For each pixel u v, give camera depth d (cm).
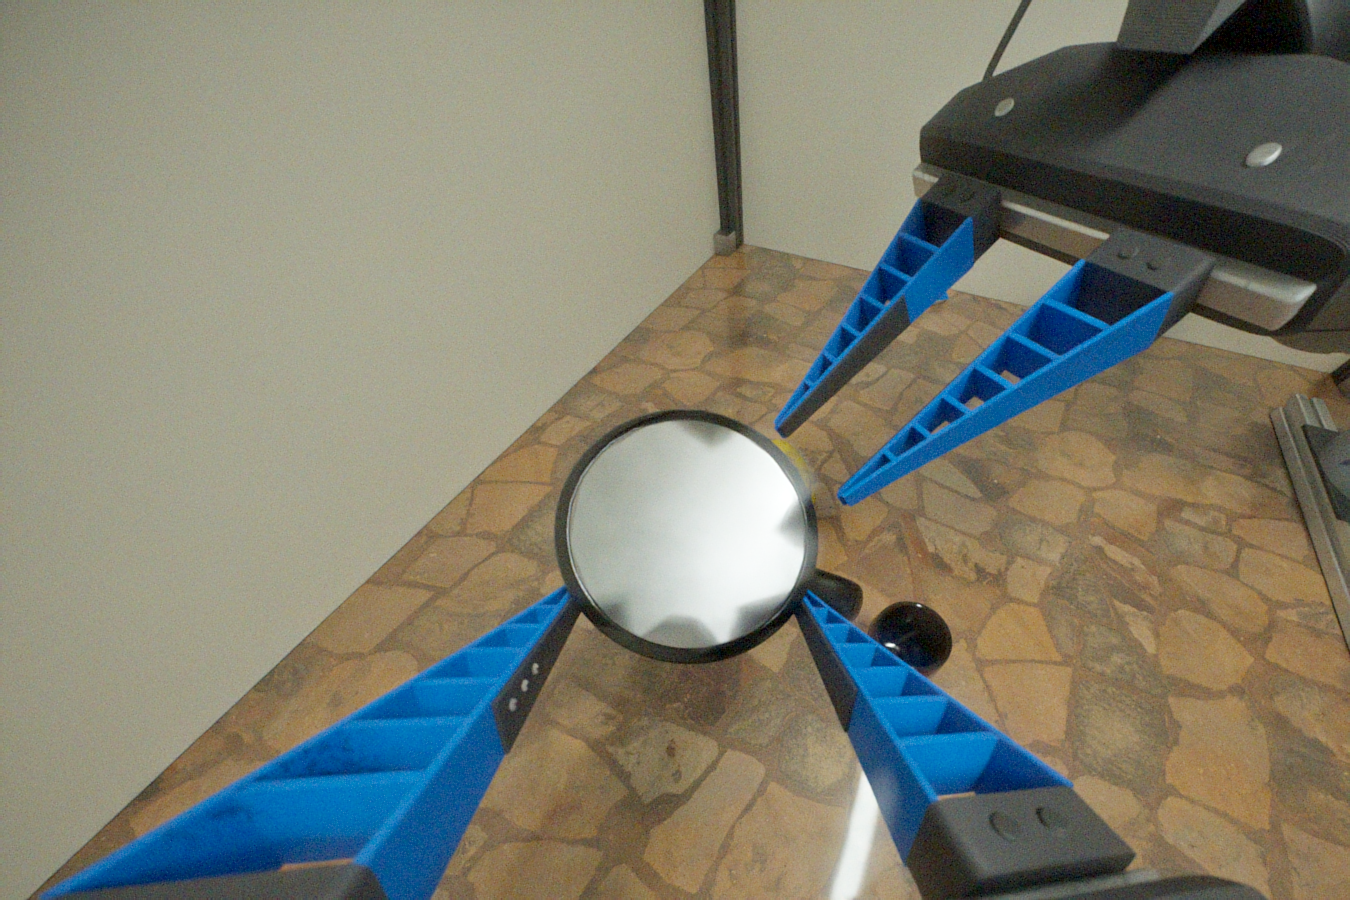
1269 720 42.1
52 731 30.2
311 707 39.5
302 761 6.3
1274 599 49.5
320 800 5.8
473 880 33.3
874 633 36.1
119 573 30.5
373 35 33.1
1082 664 44.4
